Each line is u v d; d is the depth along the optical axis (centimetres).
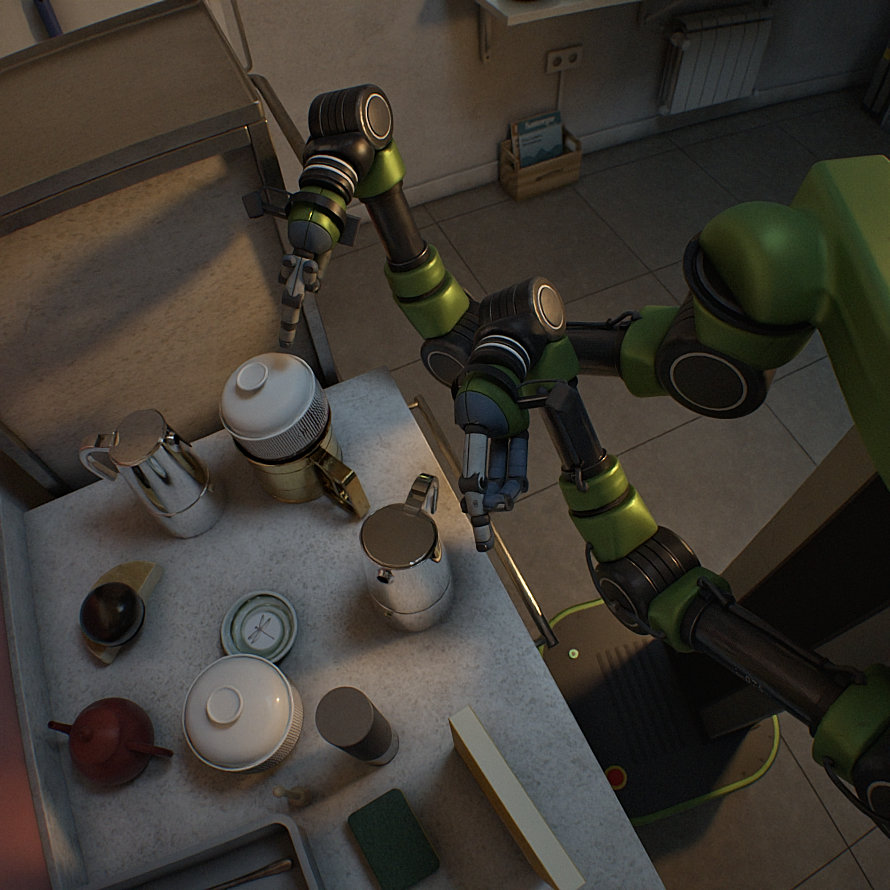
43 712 72.0
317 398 76.5
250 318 84.7
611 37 228.9
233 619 78.5
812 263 50.6
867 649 71.9
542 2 165.2
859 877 130.5
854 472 68.9
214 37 72.9
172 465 75.2
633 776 124.7
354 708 53.4
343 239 68.4
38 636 78.9
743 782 122.6
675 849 138.1
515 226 247.3
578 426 71.5
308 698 74.7
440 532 85.1
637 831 140.8
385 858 62.7
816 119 286.0
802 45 268.9
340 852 65.8
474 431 59.4
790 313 52.1
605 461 73.0
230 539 85.7
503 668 75.7
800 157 269.0
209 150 62.3
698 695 127.5
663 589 70.7
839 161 53.8
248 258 77.0
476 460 58.6
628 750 127.5
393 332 221.4
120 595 74.9
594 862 64.2
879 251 47.5
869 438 46.1
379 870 62.1
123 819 67.7
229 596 81.6
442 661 76.4
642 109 264.9
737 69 250.3
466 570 82.3
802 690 54.0
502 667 75.8
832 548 75.7
